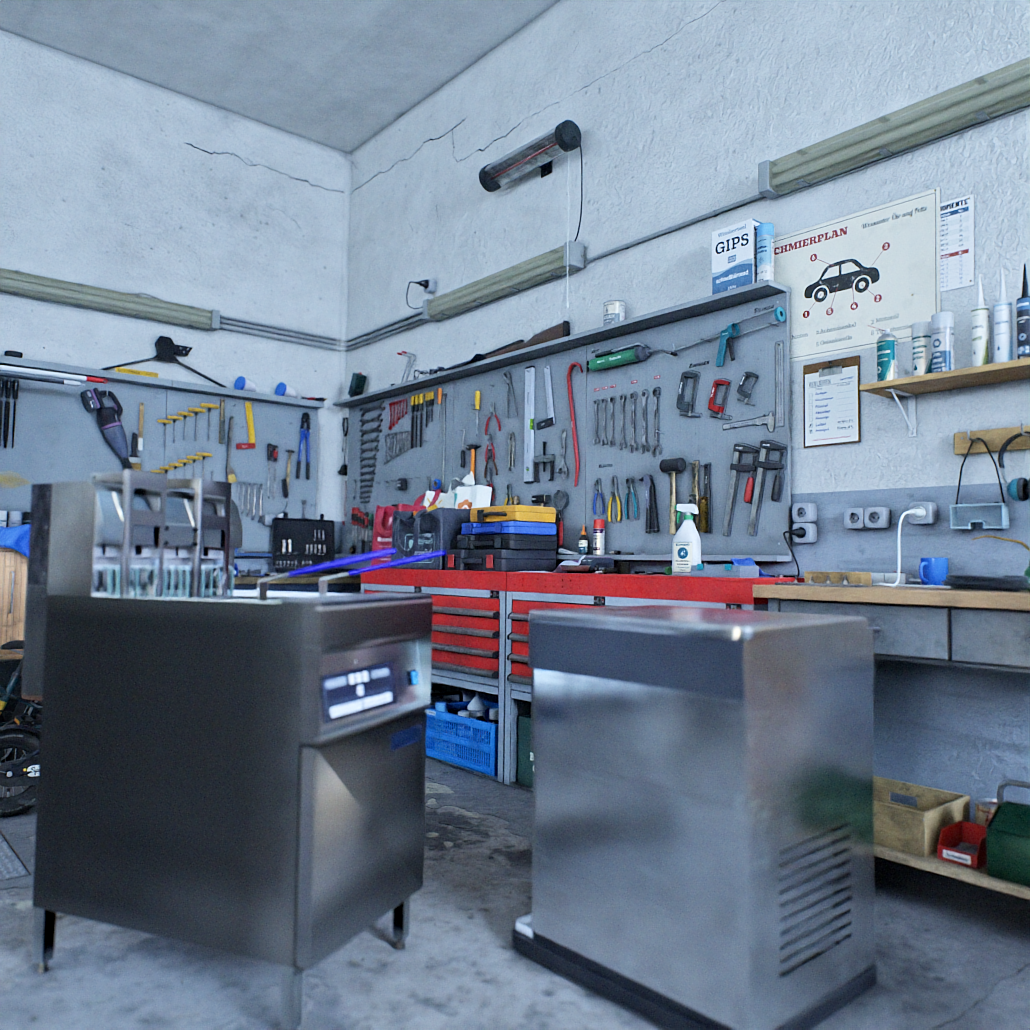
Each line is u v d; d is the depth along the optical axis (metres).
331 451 5.834
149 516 2.070
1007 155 2.655
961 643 2.252
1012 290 2.627
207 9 4.447
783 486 3.171
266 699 1.748
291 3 4.392
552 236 4.296
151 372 4.973
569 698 1.999
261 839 1.731
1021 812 2.218
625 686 1.873
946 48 2.820
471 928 2.225
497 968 2.008
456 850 2.824
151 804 1.846
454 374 4.695
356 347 5.756
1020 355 2.521
